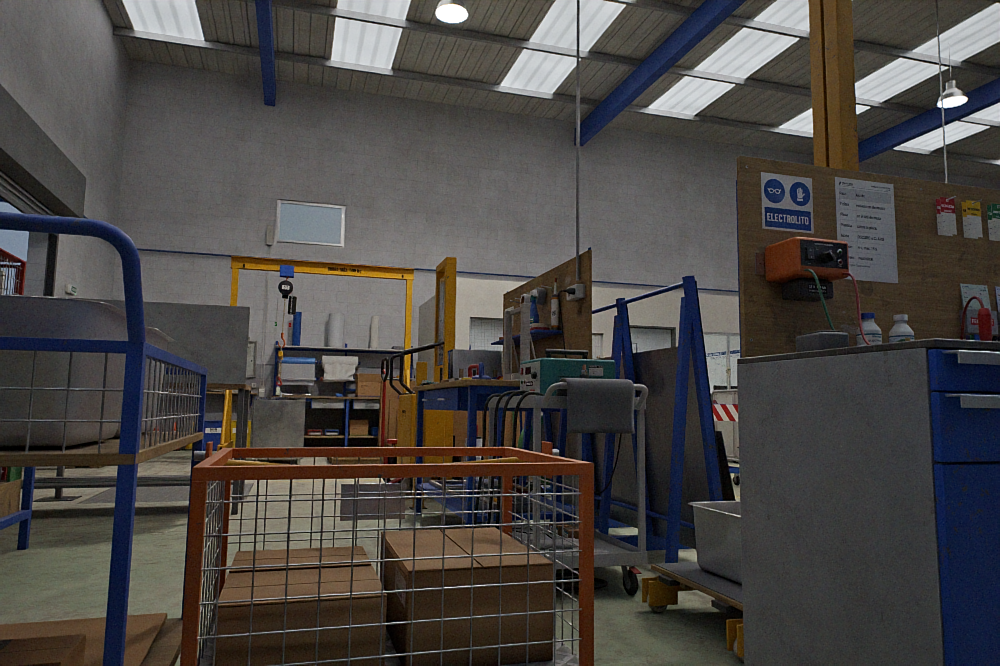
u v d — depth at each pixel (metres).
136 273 1.078
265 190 12.295
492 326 13.242
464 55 11.574
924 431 1.299
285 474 1.313
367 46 11.291
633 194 14.414
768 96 12.934
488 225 13.428
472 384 3.496
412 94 13.047
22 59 7.424
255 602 1.326
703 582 2.387
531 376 3.073
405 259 12.891
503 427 3.009
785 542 1.646
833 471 1.511
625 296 10.658
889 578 1.360
